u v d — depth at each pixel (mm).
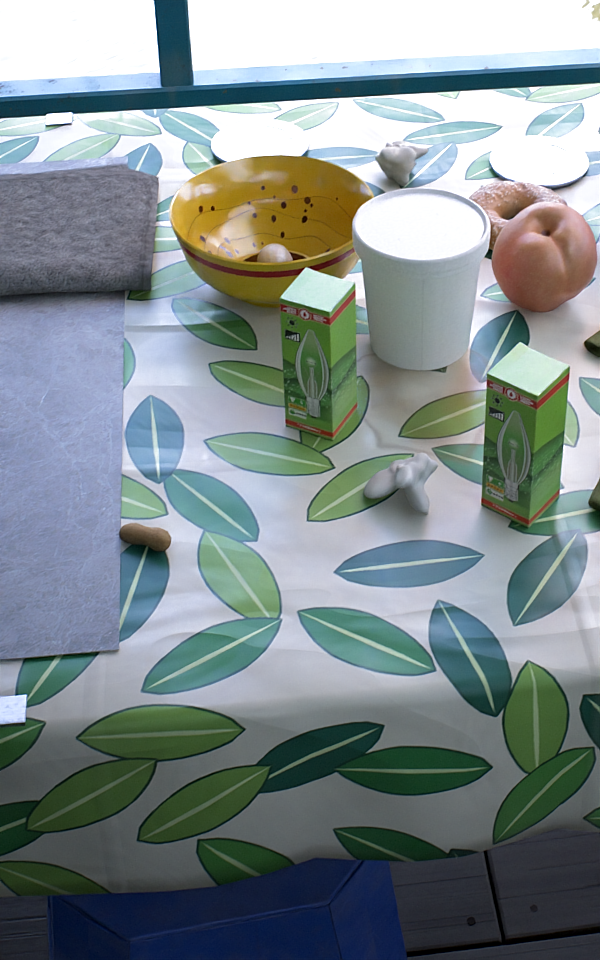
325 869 1115
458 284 1097
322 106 1467
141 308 1196
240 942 1091
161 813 900
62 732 866
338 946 1117
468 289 1110
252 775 899
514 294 1173
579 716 915
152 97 1933
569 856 1639
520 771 930
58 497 1016
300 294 1025
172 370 1133
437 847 945
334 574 965
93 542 982
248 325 1180
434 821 934
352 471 1044
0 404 1095
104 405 1095
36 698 880
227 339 1165
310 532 995
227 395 1110
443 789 923
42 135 1417
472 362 1145
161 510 1010
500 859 1636
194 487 1029
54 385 1113
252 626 929
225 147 1391
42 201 1291
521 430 963
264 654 911
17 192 1302
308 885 1104
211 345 1159
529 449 966
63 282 1198
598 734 923
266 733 885
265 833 924
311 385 1051
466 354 1152
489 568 970
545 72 1992
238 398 1107
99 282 1201
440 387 1120
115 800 892
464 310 1119
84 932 1089
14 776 875
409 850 944
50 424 1077
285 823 925
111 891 927
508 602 946
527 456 970
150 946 1073
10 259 1215
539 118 1452
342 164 1379
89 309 1191
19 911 1575
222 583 958
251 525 1000
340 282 1037
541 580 962
